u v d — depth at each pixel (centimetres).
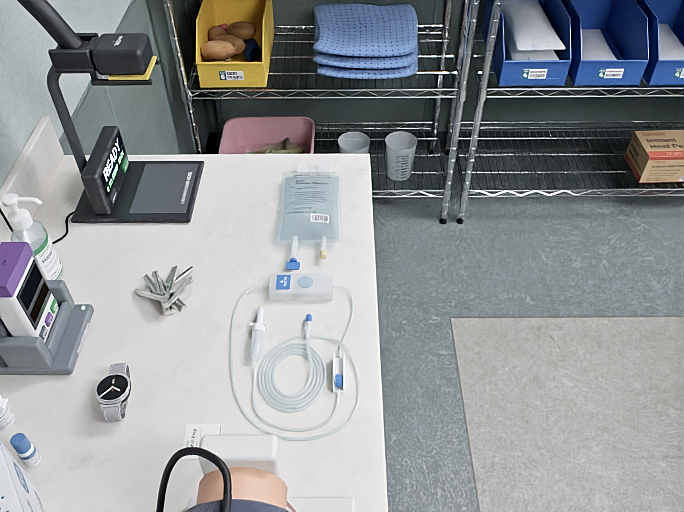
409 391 193.9
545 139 256.0
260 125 249.9
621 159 272.7
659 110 263.0
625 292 220.9
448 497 171.1
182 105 225.7
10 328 85.8
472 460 178.3
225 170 123.0
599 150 250.8
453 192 258.2
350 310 98.8
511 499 170.6
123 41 96.7
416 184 236.9
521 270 228.3
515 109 262.5
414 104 260.7
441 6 231.4
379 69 207.8
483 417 187.6
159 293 98.5
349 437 83.9
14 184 107.4
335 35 206.9
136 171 121.0
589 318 213.0
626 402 190.9
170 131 209.9
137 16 176.8
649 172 233.2
